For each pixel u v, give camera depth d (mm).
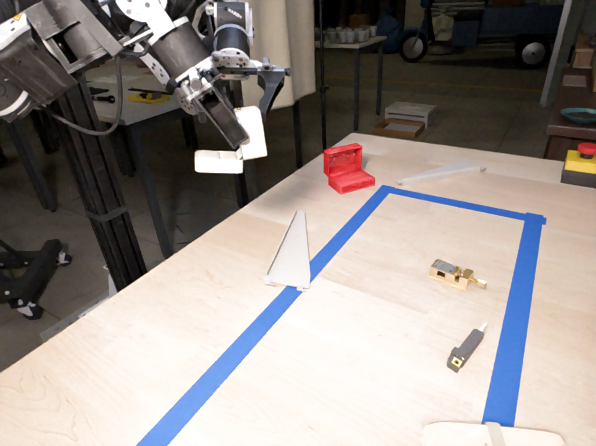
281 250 671
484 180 884
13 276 1981
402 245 681
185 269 653
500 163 960
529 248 654
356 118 3646
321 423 409
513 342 487
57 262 2014
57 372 484
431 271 595
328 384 449
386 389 440
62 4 422
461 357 453
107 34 437
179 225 2338
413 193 846
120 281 928
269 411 424
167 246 2005
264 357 487
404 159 1013
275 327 530
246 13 618
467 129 3573
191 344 511
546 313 527
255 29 1670
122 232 876
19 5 601
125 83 2312
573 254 634
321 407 425
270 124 4024
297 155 2925
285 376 462
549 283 577
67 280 1929
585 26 3641
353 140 1159
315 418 415
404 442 388
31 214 2559
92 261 2059
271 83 580
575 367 452
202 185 2814
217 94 450
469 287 579
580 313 523
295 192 880
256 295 588
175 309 570
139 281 631
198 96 444
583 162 814
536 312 529
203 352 499
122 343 519
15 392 462
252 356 489
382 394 435
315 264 646
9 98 469
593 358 461
